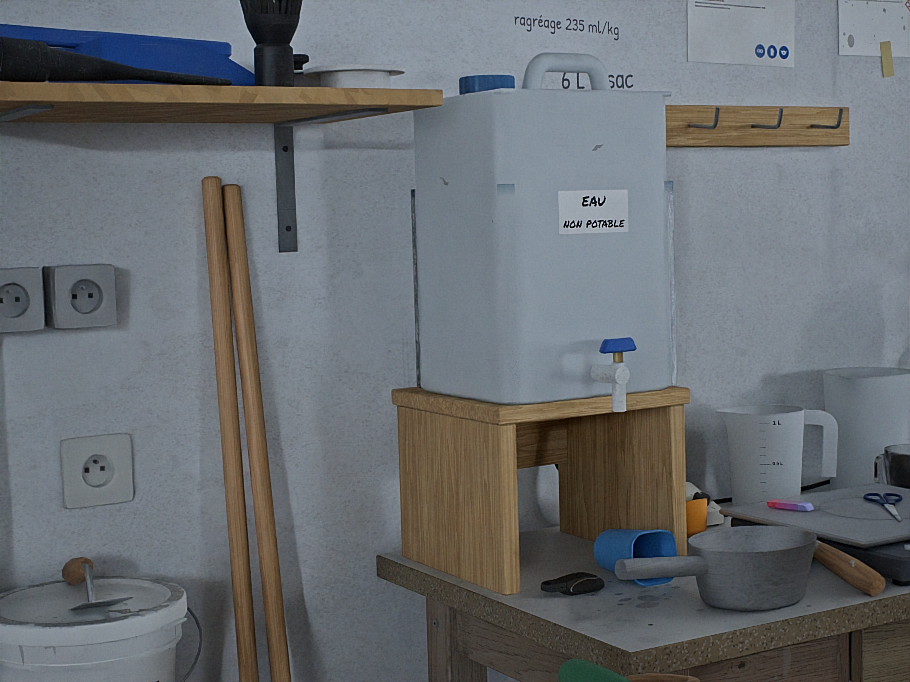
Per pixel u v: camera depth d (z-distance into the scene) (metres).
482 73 2.046
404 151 1.993
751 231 2.304
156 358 1.837
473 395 1.798
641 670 1.518
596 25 2.137
